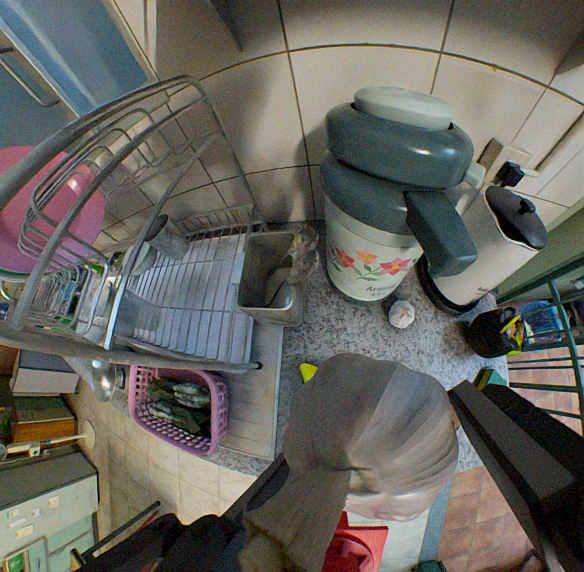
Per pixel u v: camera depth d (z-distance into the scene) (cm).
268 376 31.0
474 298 22.2
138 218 40.5
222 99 16.4
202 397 26.9
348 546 12.8
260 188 34.5
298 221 44.0
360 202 12.8
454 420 18.8
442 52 6.6
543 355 57.7
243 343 26.1
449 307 27.0
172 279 44.2
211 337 35.5
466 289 21.8
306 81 14.3
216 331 35.8
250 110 18.6
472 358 23.4
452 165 7.1
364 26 6.7
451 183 8.3
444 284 25.8
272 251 31.4
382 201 11.6
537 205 17.9
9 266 6.4
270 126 21.4
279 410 28.3
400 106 6.5
